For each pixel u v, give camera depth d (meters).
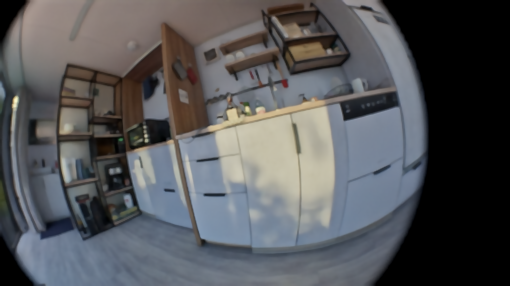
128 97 1.687
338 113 0.398
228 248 0.732
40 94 0.872
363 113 0.320
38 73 0.564
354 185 0.338
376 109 0.258
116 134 1.498
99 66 1.198
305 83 0.886
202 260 0.645
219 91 1.304
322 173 0.449
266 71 1.057
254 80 1.123
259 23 1.012
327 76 0.759
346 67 0.584
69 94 0.943
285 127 0.544
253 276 0.420
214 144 0.728
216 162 0.726
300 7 0.557
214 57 1.346
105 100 1.598
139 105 1.864
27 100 0.587
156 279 0.459
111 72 1.429
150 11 0.746
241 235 0.656
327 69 0.746
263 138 0.599
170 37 0.998
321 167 0.453
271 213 0.575
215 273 0.509
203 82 1.389
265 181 0.596
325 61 0.663
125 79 1.653
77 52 0.782
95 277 0.314
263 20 0.915
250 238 0.627
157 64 1.590
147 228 1.129
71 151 1.054
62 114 0.971
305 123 0.493
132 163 1.483
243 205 0.653
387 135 0.203
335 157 0.414
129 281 0.393
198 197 0.795
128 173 1.527
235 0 0.748
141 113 1.881
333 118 0.415
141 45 1.165
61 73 0.883
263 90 1.090
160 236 0.983
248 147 0.637
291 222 0.515
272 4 0.738
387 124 0.199
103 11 0.522
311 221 0.456
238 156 0.664
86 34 0.649
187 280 0.466
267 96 1.076
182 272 0.537
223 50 1.160
